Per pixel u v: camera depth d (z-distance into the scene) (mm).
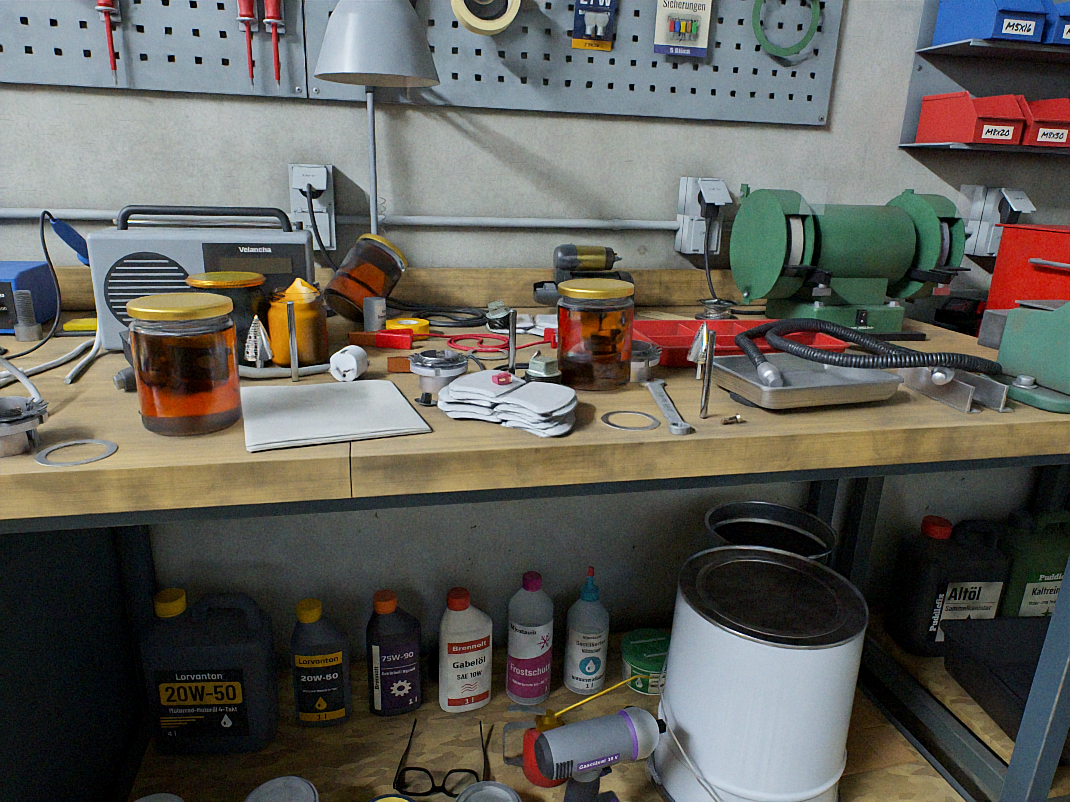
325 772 1180
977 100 1364
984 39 1233
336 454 630
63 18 1049
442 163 1235
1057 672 1004
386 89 1169
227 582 1378
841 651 990
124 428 673
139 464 596
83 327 1006
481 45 1180
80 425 676
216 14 1088
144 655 1145
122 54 1078
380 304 1060
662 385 860
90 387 787
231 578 1377
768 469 726
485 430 700
